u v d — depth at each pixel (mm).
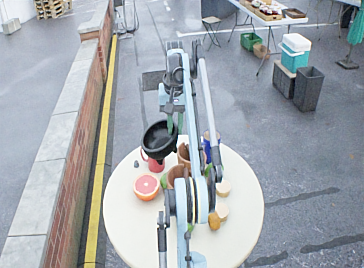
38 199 1705
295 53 3145
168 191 454
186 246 431
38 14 9949
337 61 3892
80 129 2653
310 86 2927
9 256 1399
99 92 4045
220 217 908
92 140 3213
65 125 2336
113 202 1080
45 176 1866
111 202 1081
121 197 1093
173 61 568
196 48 557
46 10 9664
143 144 820
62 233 1840
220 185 1016
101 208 2478
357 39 3596
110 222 1007
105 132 3380
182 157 1097
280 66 3472
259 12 3608
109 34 6229
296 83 3143
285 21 3417
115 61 5165
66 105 2609
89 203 2556
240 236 862
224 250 837
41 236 1478
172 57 574
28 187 1806
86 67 3285
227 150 1194
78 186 2392
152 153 779
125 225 986
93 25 4111
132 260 873
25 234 1506
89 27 4065
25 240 1470
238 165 1111
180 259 450
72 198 2170
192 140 488
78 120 2600
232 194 1003
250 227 879
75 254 2096
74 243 2100
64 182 1999
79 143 2566
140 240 927
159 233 419
